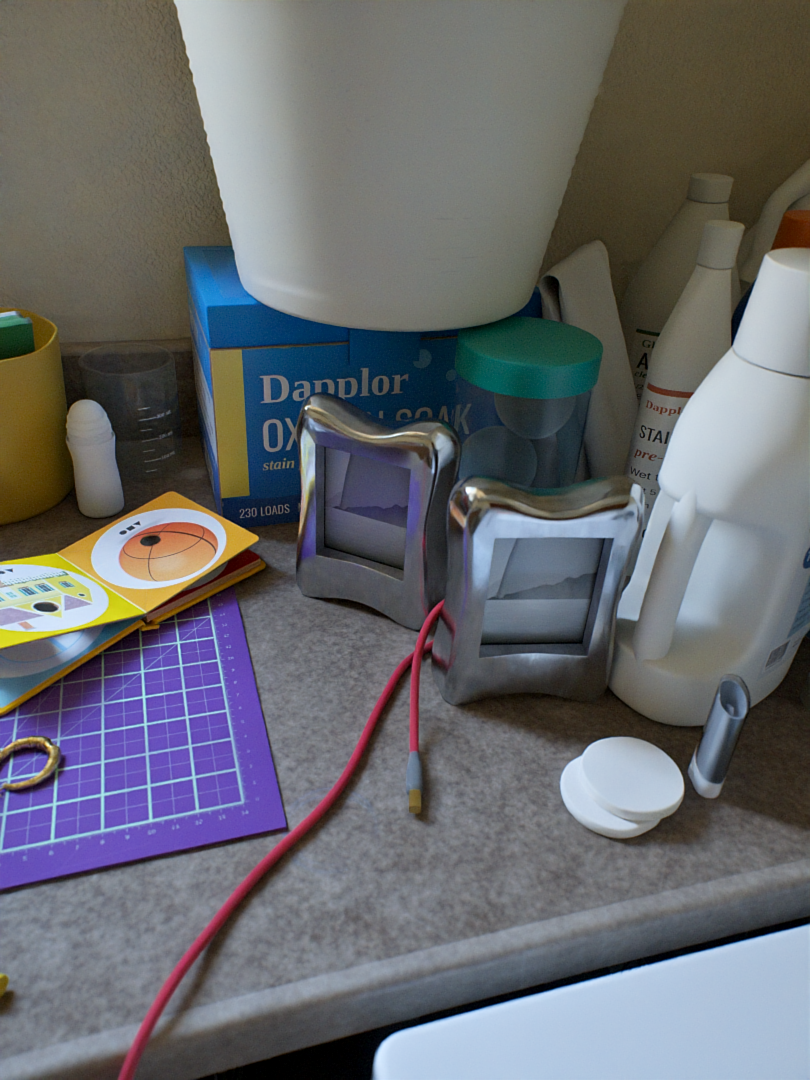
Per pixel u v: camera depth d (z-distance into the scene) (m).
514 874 0.459
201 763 0.509
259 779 0.501
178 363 0.837
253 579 0.674
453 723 0.552
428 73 0.485
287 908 0.435
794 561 0.500
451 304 0.589
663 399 0.620
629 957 0.456
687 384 0.611
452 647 0.539
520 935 0.430
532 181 0.560
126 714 0.539
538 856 0.469
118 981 0.400
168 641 0.601
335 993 0.401
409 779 0.498
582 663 0.553
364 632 0.626
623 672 0.561
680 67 0.843
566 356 0.586
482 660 0.544
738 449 0.468
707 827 0.493
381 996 0.407
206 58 0.534
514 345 0.600
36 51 0.693
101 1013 0.388
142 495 0.776
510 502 0.484
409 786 0.494
